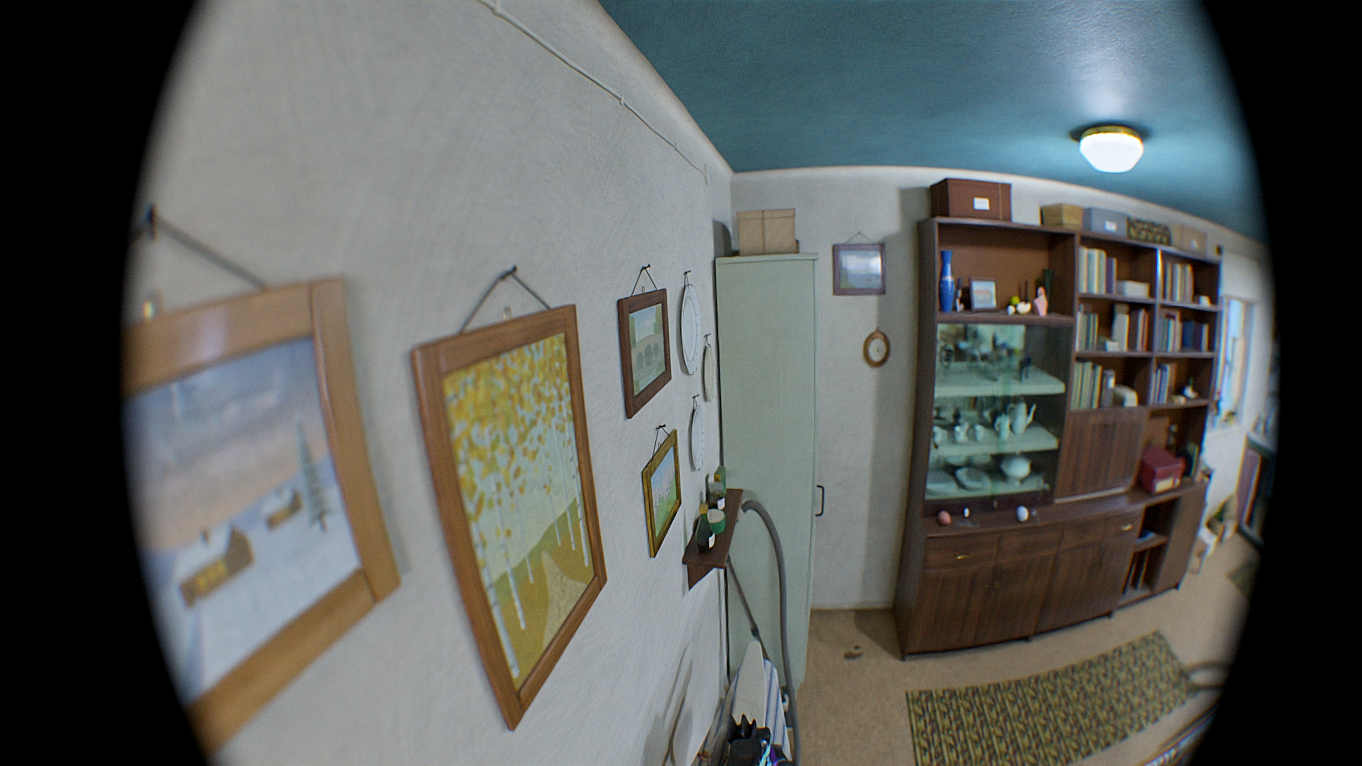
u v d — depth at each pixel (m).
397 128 0.297
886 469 2.345
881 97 1.090
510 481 0.483
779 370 1.751
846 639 2.314
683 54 0.862
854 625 2.409
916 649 1.986
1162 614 1.295
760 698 1.010
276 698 0.143
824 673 2.105
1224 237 1.143
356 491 0.253
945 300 1.902
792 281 1.671
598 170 0.736
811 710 1.888
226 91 0.112
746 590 1.987
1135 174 1.093
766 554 1.921
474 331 0.415
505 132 0.466
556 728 0.536
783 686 2.041
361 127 0.254
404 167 0.313
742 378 1.799
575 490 0.644
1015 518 1.777
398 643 0.287
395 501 0.310
